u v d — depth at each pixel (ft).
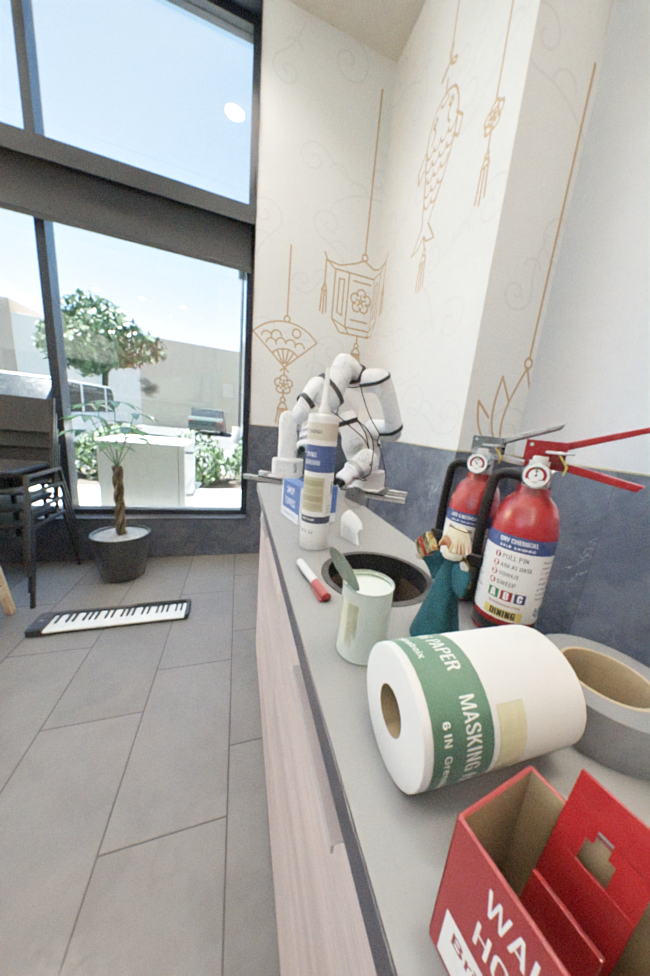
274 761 2.431
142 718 3.639
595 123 3.951
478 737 0.688
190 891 2.368
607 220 3.795
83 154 5.517
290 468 4.259
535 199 4.046
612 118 3.769
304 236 6.972
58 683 3.969
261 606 3.918
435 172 5.302
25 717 3.510
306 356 7.616
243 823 2.797
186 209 6.310
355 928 0.833
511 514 1.300
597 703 0.897
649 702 0.979
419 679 0.716
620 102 3.692
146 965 2.035
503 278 4.175
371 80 6.664
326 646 1.231
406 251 6.178
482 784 0.795
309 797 1.344
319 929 1.153
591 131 3.994
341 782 0.767
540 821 0.555
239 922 2.248
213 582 6.724
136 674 4.224
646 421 3.384
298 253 7.015
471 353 4.374
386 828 0.686
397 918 0.561
